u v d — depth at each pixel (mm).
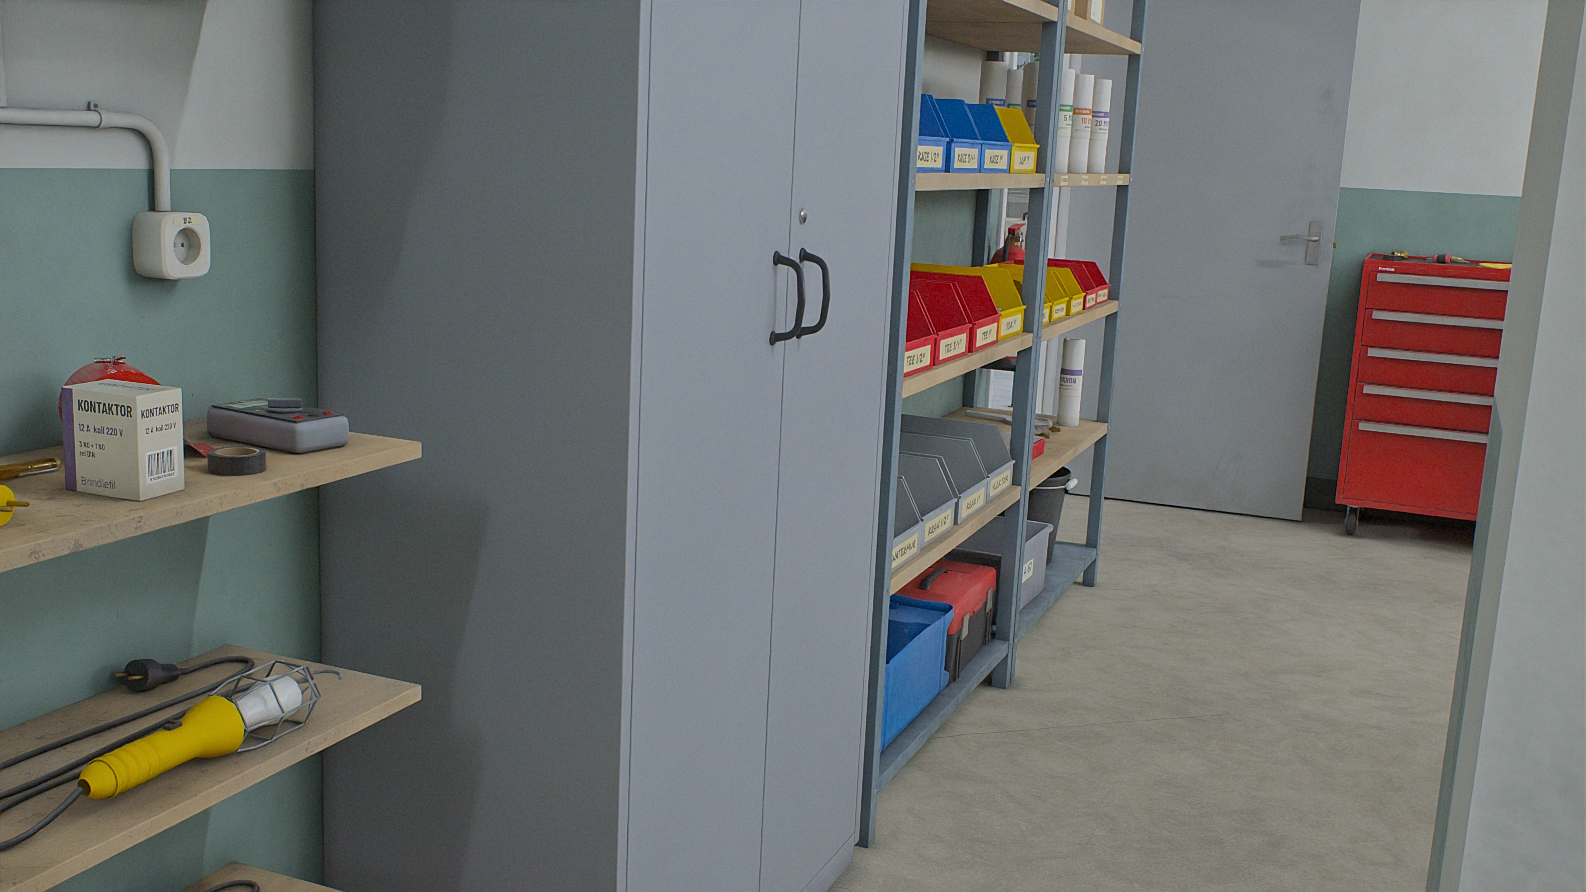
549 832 1895
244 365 1803
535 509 1826
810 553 2346
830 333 2313
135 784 1391
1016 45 4161
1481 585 373
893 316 2616
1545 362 292
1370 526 5543
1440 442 5150
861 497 2534
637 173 1704
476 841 1941
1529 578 299
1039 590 4052
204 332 1737
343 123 1843
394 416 1884
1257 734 3460
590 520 1798
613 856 1863
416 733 1951
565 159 1734
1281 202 5385
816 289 2239
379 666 1956
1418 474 5194
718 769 2115
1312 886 2740
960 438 3384
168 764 1422
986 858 2787
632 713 1852
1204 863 2809
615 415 1762
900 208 2581
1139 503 5731
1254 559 4998
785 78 2047
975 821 2938
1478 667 343
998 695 3628
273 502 1877
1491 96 5333
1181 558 4965
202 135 1699
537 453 1812
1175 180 5494
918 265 3571
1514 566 300
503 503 1842
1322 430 5731
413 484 1889
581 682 1840
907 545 2856
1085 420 4514
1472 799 310
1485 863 311
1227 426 5576
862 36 2289
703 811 2085
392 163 1825
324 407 1924
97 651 1649
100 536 1276
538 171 1750
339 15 1820
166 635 1739
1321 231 5352
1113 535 5225
